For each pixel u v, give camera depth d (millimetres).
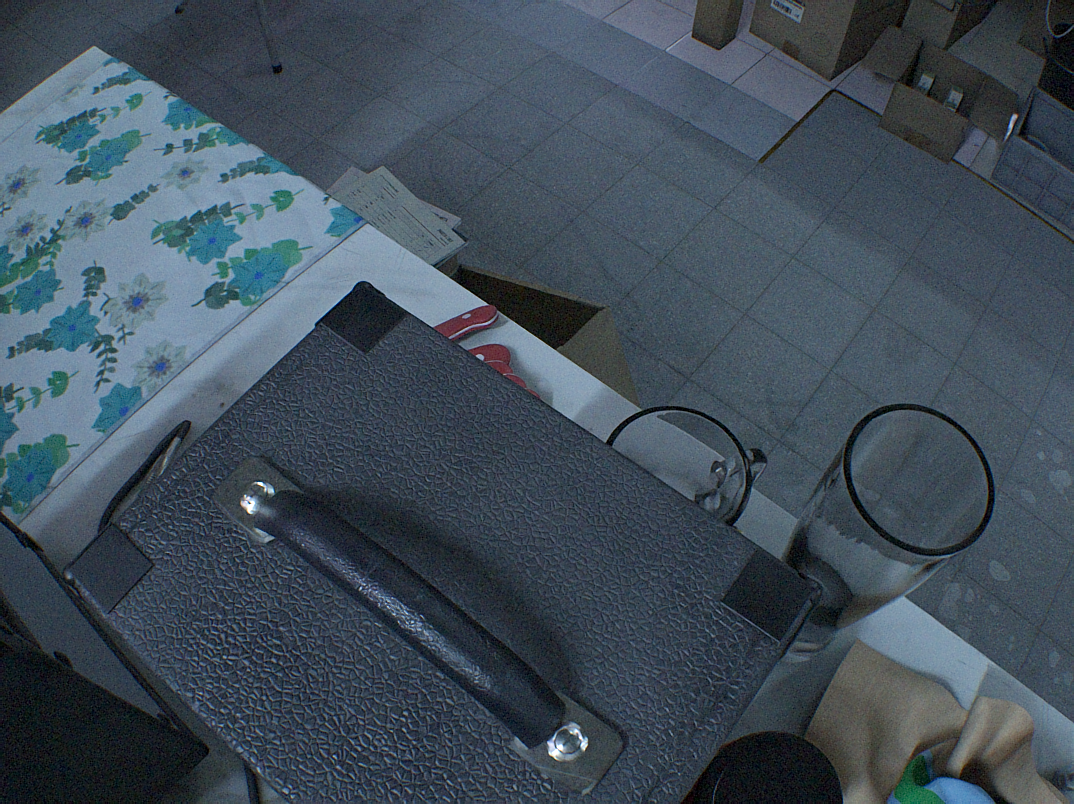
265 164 742
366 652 256
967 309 1713
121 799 419
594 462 291
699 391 1585
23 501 573
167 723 449
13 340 644
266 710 245
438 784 237
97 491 582
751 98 2018
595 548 275
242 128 1915
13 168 750
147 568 265
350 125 1920
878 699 509
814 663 538
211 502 278
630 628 262
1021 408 1593
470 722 246
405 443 292
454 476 286
